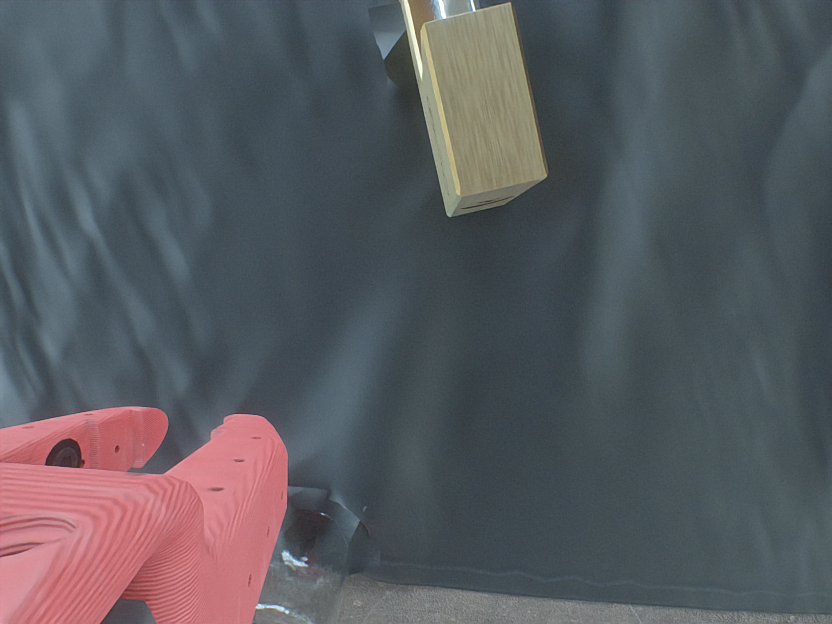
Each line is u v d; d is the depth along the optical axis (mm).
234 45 171
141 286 180
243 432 81
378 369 176
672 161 172
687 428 183
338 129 173
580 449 184
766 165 172
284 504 78
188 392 185
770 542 188
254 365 183
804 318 178
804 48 168
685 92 170
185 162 175
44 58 172
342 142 174
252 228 177
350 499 179
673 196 174
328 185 175
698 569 189
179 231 178
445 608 194
